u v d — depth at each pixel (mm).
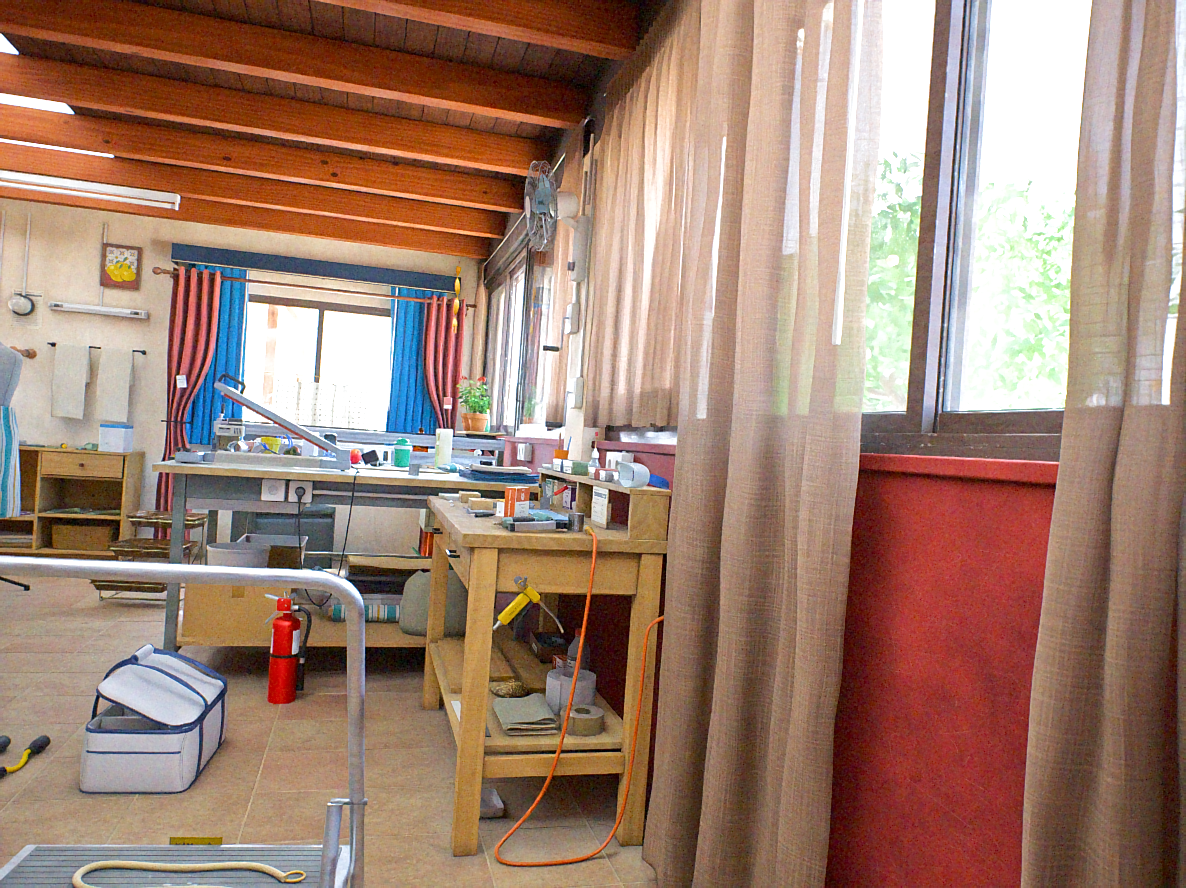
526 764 2143
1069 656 814
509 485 3388
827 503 1356
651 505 2195
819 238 1383
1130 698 772
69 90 3723
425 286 6525
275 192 5300
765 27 1589
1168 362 764
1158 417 767
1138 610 773
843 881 1430
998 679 1120
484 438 4927
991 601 1142
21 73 3674
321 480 3198
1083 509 811
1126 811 770
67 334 6059
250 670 3523
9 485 4567
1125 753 772
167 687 2479
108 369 6036
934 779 1228
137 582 4476
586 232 3246
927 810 1238
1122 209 803
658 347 2338
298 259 6276
